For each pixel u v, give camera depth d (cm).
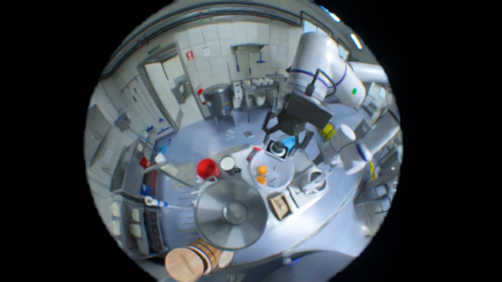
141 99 116.0
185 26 53.4
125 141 95.7
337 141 46.5
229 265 57.8
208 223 30.9
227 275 44.6
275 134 189.4
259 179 48.6
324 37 5.1
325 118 9.1
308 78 12.0
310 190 33.4
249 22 78.1
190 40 82.4
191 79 147.8
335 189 101.8
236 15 60.8
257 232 26.4
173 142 208.9
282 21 71.3
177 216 103.8
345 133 38.8
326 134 156.4
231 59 143.0
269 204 44.3
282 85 165.3
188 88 411.6
